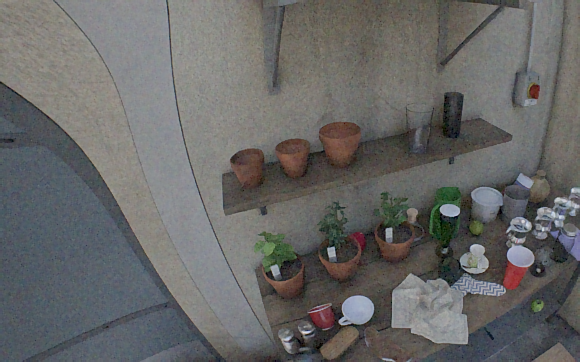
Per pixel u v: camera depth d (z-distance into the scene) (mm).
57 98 560
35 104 554
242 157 865
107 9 533
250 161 881
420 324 900
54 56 534
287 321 914
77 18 523
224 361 1257
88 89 574
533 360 1484
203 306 1061
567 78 1468
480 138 1172
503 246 1267
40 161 649
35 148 635
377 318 960
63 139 592
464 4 1072
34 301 796
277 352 1419
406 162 1002
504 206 1378
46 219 708
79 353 939
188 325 1050
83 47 542
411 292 1037
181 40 663
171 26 623
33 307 803
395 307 999
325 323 871
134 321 984
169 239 877
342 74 978
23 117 556
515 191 1427
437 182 1408
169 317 1069
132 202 747
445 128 1154
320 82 954
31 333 838
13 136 613
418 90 1146
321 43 899
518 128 1534
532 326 1524
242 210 787
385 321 950
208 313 1088
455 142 1136
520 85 1349
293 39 850
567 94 1495
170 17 609
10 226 689
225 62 774
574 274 1522
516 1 736
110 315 923
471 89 1269
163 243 866
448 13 1053
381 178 1242
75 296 837
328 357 766
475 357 1381
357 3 893
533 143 1660
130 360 1057
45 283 783
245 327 1229
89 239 777
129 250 862
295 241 1168
